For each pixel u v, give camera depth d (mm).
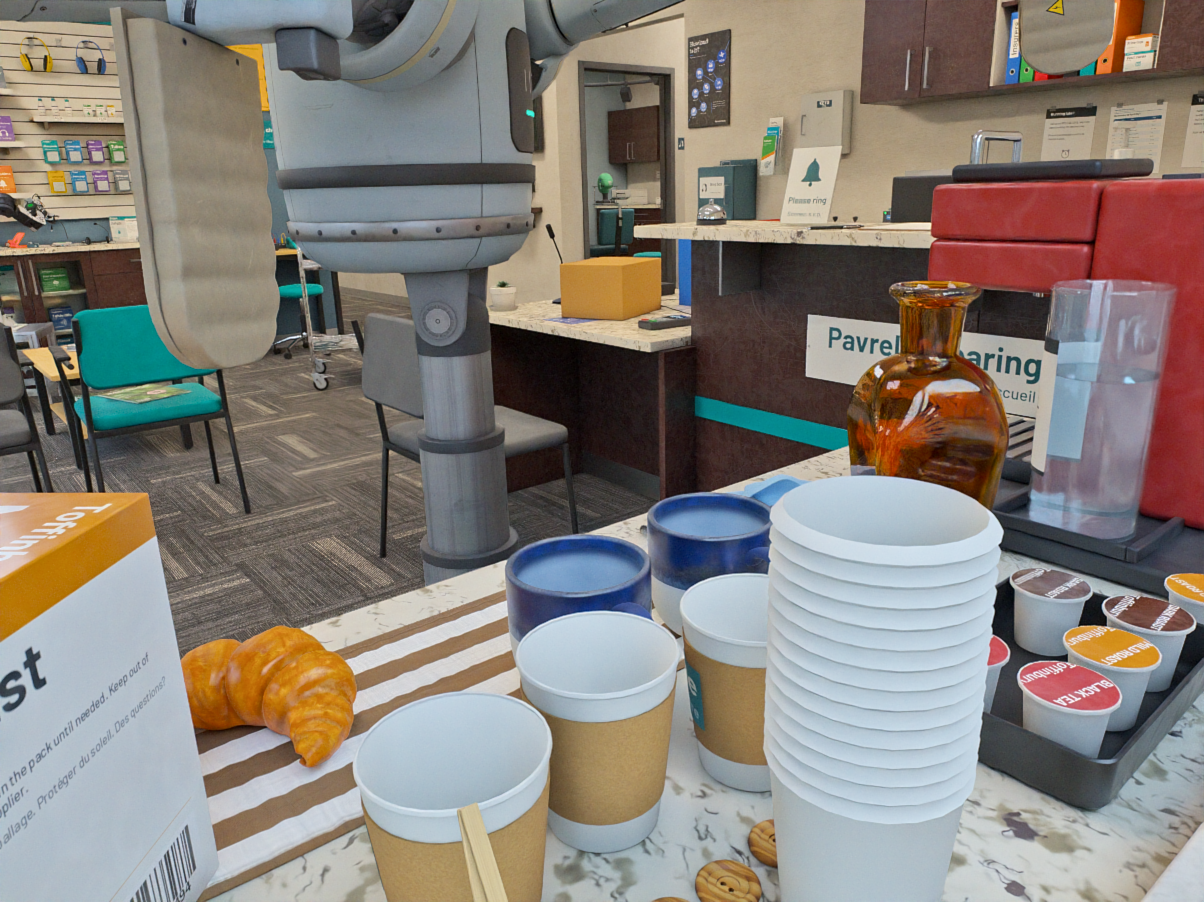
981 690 308
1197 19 3163
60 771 307
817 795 311
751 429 2441
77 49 5725
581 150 6856
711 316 2480
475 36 971
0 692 280
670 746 497
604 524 3129
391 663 591
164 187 410
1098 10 940
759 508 613
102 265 5673
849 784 302
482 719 386
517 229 1081
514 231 1075
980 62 3794
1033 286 771
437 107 964
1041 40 966
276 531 3159
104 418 3031
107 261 5686
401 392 2501
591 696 380
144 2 673
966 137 4236
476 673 575
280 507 3401
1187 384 693
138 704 352
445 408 1161
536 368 3437
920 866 313
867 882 314
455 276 1092
